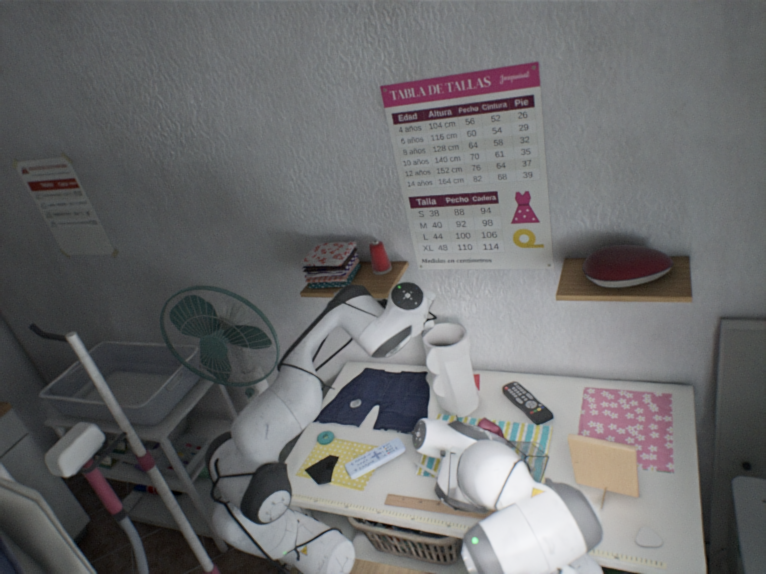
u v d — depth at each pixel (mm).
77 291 2700
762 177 1437
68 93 2076
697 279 1630
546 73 1481
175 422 2353
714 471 1865
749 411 1735
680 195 1526
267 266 2188
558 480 1620
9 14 1982
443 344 1871
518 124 1571
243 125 1886
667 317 1723
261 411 1138
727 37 1313
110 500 1401
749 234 1519
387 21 1550
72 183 2317
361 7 1555
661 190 1536
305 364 1202
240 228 2132
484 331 1988
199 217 2175
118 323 2723
